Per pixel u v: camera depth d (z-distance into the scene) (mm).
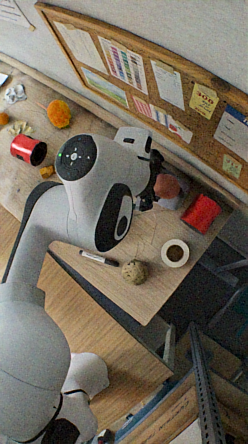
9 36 787
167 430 816
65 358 373
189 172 882
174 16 313
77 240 442
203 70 383
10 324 372
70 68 763
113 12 381
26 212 470
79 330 1041
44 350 351
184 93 477
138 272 856
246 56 300
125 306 915
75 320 1048
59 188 472
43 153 1000
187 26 317
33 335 358
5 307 397
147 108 657
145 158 503
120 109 833
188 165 865
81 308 1050
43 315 406
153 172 570
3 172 1044
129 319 1504
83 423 643
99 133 999
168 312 1718
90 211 415
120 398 985
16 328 365
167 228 923
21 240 458
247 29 255
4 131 1067
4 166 1047
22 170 1031
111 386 996
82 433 627
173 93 502
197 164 821
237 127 454
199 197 840
